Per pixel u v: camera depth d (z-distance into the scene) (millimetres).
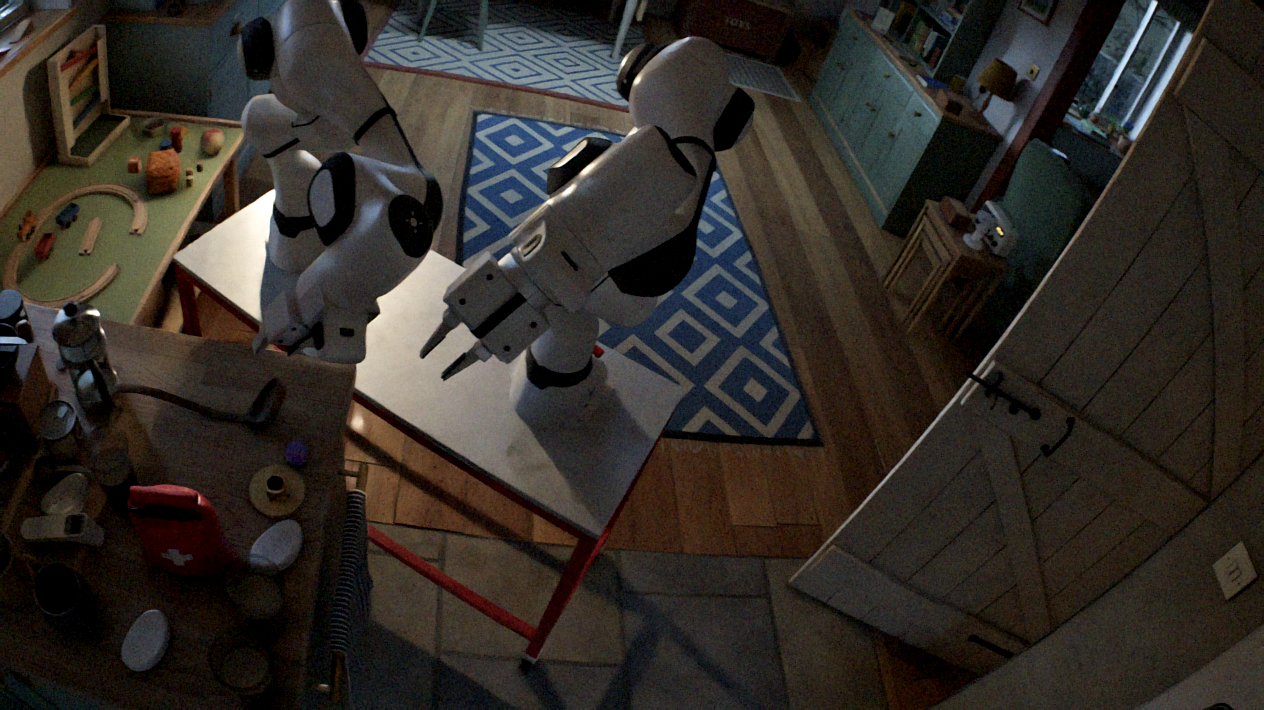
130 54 1961
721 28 5238
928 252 3212
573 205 651
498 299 663
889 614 2022
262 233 1508
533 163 3401
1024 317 1362
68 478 779
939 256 3138
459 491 2061
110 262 1527
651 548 2112
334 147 1290
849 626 2079
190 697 678
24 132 1524
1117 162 6228
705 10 5125
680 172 655
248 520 886
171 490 696
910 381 3054
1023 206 3137
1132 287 1210
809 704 1848
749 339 2926
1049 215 2928
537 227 644
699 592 2044
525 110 3772
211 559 758
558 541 2040
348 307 786
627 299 1136
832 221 3860
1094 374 1345
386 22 4175
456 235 2873
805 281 3356
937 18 3884
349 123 903
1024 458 1534
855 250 3713
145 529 687
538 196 3216
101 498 809
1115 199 1143
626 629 1895
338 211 747
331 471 991
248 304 1353
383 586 1771
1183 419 1282
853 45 4493
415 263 767
